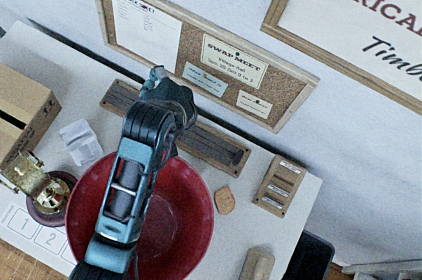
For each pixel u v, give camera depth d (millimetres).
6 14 1141
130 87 1018
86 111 1000
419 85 606
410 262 1335
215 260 934
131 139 598
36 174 693
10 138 856
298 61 708
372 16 536
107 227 613
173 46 844
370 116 747
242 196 986
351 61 633
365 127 787
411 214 1031
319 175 1092
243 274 911
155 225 934
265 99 858
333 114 801
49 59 1028
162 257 908
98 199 888
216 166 988
